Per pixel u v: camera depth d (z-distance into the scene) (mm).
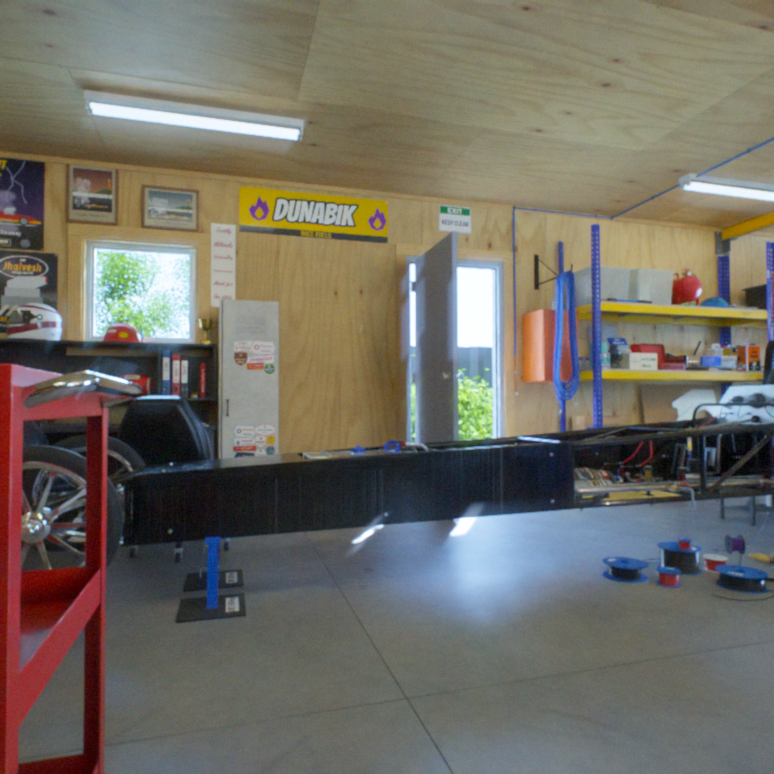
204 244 4183
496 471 2517
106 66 2886
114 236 4013
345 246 4503
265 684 1614
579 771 1225
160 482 2177
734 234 5425
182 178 4171
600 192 4624
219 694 1559
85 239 3990
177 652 1826
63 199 3945
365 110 3328
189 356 4131
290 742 1335
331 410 4433
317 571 2715
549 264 5020
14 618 584
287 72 2944
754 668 1699
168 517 2183
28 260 3872
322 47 2740
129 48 2742
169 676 1664
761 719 1424
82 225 3957
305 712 1465
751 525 3700
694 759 1265
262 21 2553
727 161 3984
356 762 1259
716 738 1344
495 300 4908
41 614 927
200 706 1497
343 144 3757
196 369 4145
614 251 5216
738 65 2899
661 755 1280
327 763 1256
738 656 1781
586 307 4612
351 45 2726
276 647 1861
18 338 3600
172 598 2341
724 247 5533
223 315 3742
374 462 2382
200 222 4198
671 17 2538
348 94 3154
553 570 2716
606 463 3165
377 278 4569
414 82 3040
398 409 4567
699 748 1305
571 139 3699
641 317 5192
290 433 4339
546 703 1505
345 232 4504
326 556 2985
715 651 1817
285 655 1801
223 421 3723
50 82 3026
